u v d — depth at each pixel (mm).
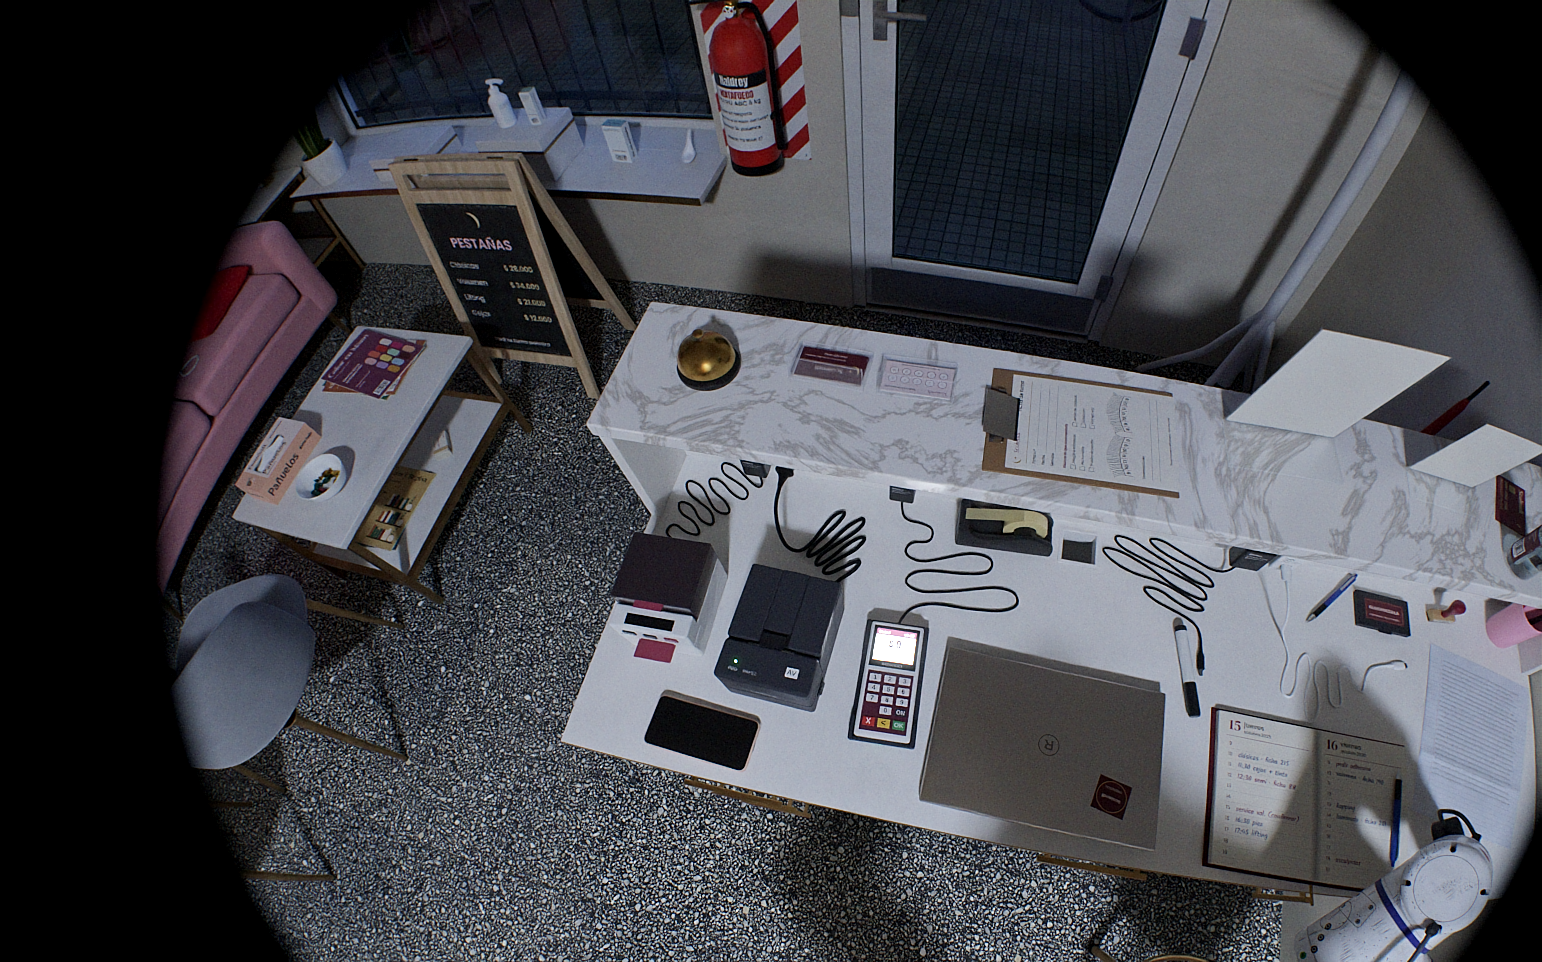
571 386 2160
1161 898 1437
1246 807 786
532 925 1414
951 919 1429
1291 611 923
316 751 1589
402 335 1702
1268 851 760
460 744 1609
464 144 1933
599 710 866
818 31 1459
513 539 1889
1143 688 875
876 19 1423
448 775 1572
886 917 1432
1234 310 1950
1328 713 852
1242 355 1737
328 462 1464
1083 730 828
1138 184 1679
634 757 837
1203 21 1245
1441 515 713
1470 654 884
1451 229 1171
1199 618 920
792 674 781
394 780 1561
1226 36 1255
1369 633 904
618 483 1976
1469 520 710
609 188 1764
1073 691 852
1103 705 843
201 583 1824
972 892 1455
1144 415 775
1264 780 801
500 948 1386
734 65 1423
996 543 950
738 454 770
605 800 1551
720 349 777
